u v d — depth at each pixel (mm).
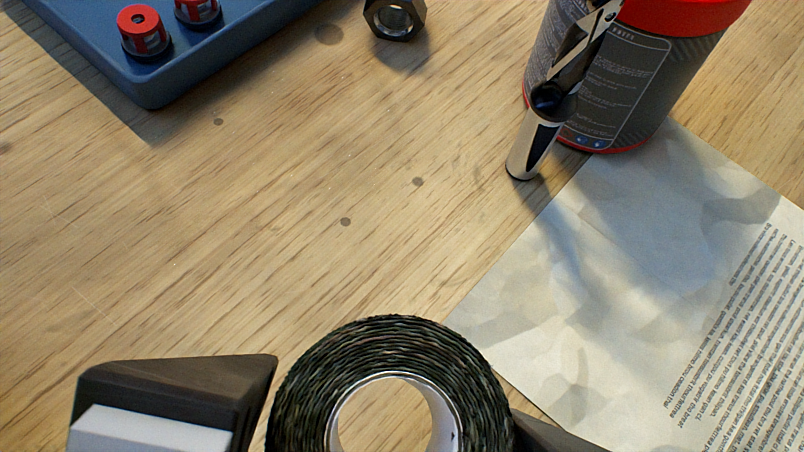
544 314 265
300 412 141
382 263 266
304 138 288
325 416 141
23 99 278
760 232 298
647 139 306
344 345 145
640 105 270
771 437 254
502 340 257
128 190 265
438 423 176
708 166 312
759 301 282
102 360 234
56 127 274
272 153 283
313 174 281
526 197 290
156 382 105
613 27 239
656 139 315
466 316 260
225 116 288
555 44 269
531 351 257
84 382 100
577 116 284
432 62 319
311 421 141
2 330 234
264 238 264
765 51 355
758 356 269
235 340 243
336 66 309
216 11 303
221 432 103
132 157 272
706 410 256
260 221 267
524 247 278
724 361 266
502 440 144
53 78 285
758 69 348
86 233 254
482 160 296
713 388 260
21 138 269
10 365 229
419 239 273
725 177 310
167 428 100
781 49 357
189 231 261
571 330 263
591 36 212
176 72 275
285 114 293
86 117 278
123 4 305
